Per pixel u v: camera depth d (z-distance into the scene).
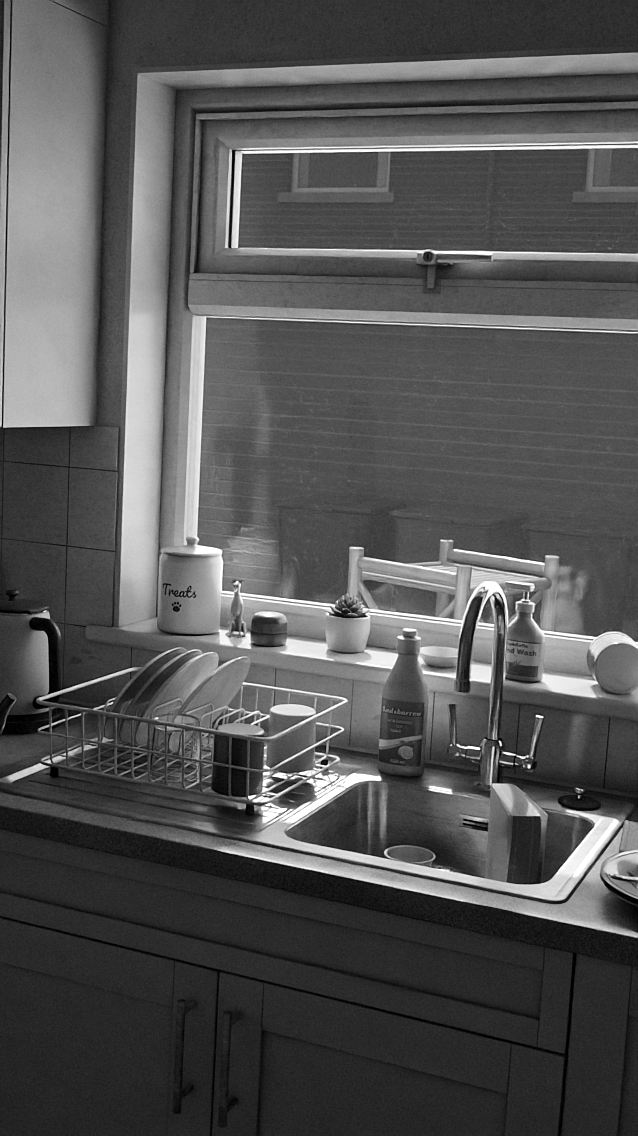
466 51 2.264
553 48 2.207
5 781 2.172
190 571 2.585
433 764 2.408
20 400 2.395
